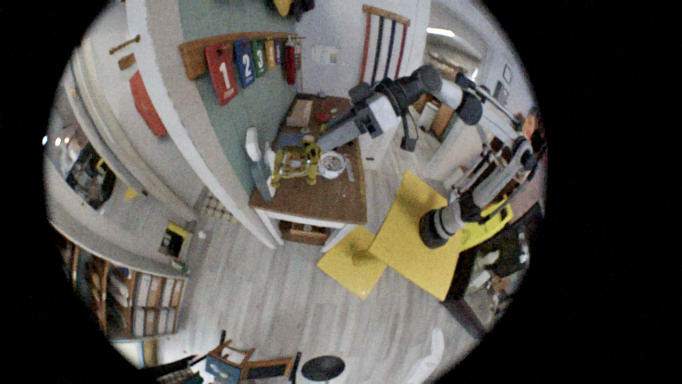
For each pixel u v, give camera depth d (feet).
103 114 0.759
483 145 0.665
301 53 2.697
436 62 6.513
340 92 3.562
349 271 3.265
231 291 2.936
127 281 0.996
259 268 3.445
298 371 1.229
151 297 1.407
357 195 1.722
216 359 0.844
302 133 2.493
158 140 2.883
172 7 0.204
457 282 1.627
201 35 0.523
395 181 5.124
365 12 1.650
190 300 2.489
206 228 4.133
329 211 1.611
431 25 2.706
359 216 1.548
